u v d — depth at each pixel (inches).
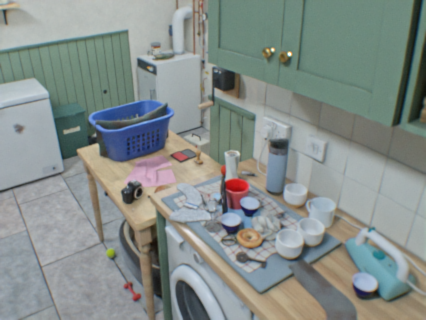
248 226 56.92
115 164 89.66
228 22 54.47
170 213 61.95
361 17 36.32
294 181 68.54
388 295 42.90
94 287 95.55
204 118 170.93
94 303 91.12
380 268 44.90
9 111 126.94
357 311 42.96
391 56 34.36
